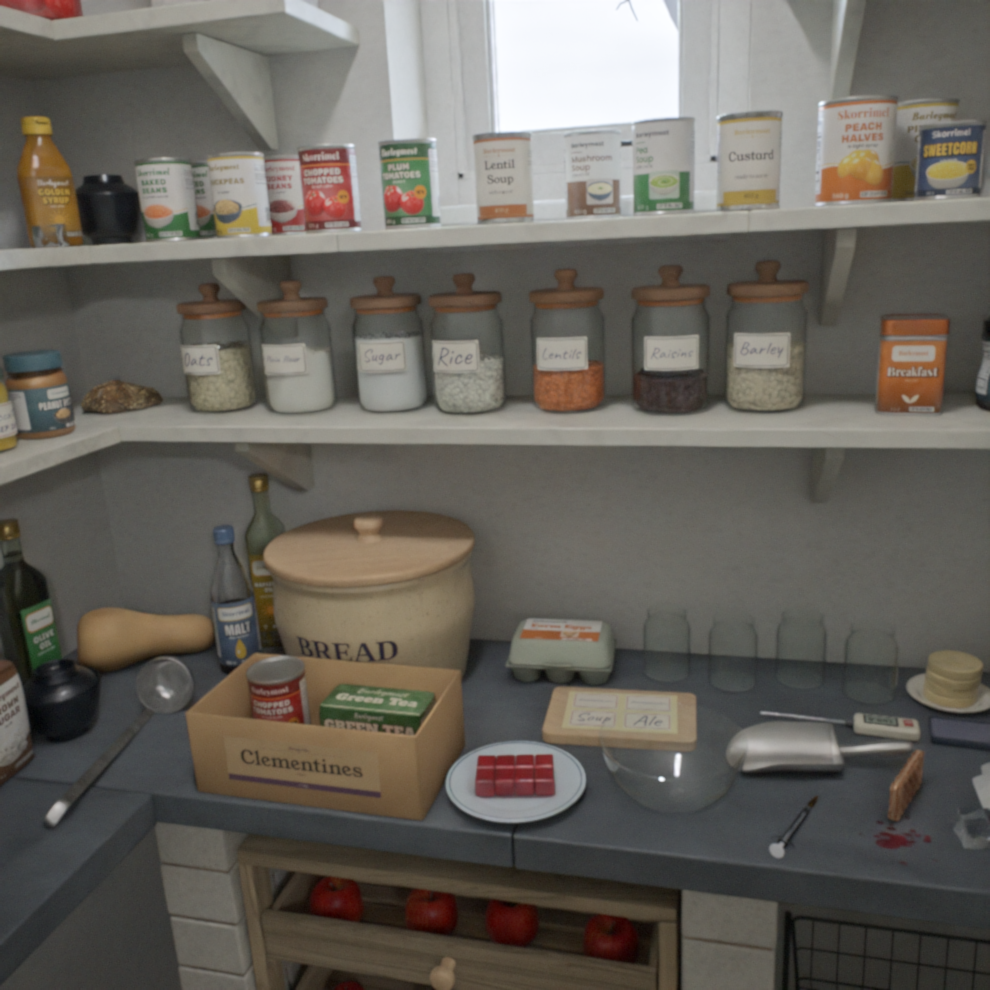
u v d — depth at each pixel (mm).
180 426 1304
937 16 1140
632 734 1198
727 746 1189
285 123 1383
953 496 1293
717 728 1232
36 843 1066
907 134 1098
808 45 1184
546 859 1034
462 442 1203
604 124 1452
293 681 1191
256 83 1327
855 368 1278
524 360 1393
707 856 985
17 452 1185
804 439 1093
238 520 1599
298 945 1212
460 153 1489
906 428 1064
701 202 1254
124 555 1681
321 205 1206
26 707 1243
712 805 1071
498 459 1447
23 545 1469
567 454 1417
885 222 1008
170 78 1409
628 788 1111
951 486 1290
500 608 1519
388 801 1074
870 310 1253
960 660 1257
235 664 1442
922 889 930
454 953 1149
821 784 1099
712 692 1326
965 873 941
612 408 1268
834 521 1344
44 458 1186
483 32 1451
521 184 1148
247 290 1316
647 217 1069
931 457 1286
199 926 1229
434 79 1466
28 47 1221
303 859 1170
